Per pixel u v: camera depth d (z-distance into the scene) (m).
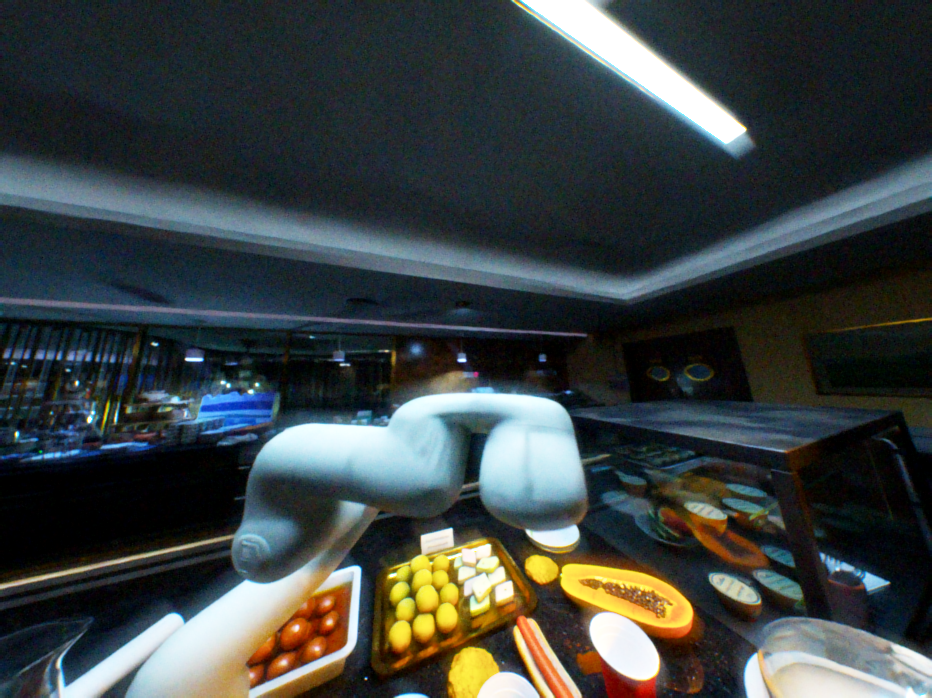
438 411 0.201
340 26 0.571
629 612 0.399
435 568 0.528
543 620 0.427
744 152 0.932
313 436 0.211
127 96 0.693
